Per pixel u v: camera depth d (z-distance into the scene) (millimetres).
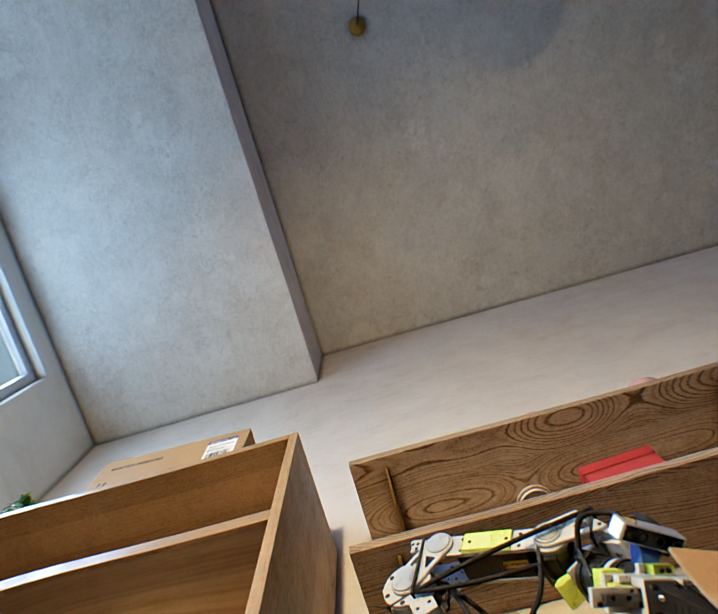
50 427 2399
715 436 1267
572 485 1290
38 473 2236
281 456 1220
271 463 1223
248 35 2719
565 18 2720
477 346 2480
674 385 1237
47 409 2414
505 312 2891
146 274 2519
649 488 938
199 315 2566
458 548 830
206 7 2520
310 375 2641
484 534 824
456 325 2913
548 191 2911
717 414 1255
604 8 2712
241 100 2787
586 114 2826
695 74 2787
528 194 2913
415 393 2139
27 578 943
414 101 2800
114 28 2283
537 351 2212
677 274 2679
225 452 1303
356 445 1842
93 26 2280
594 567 678
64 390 2580
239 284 2535
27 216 2452
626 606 565
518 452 1269
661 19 2727
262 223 2474
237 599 953
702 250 2969
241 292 2544
